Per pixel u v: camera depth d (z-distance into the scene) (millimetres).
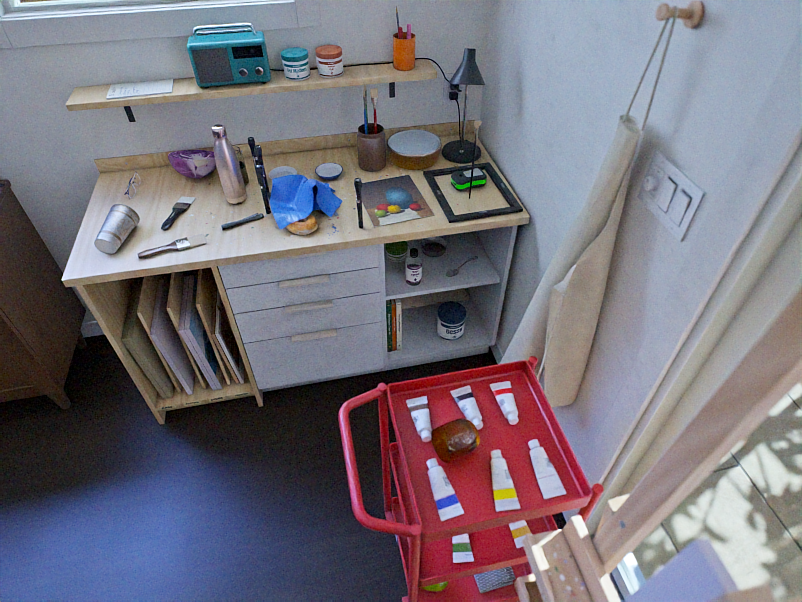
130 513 1800
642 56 1065
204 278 1875
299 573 1663
